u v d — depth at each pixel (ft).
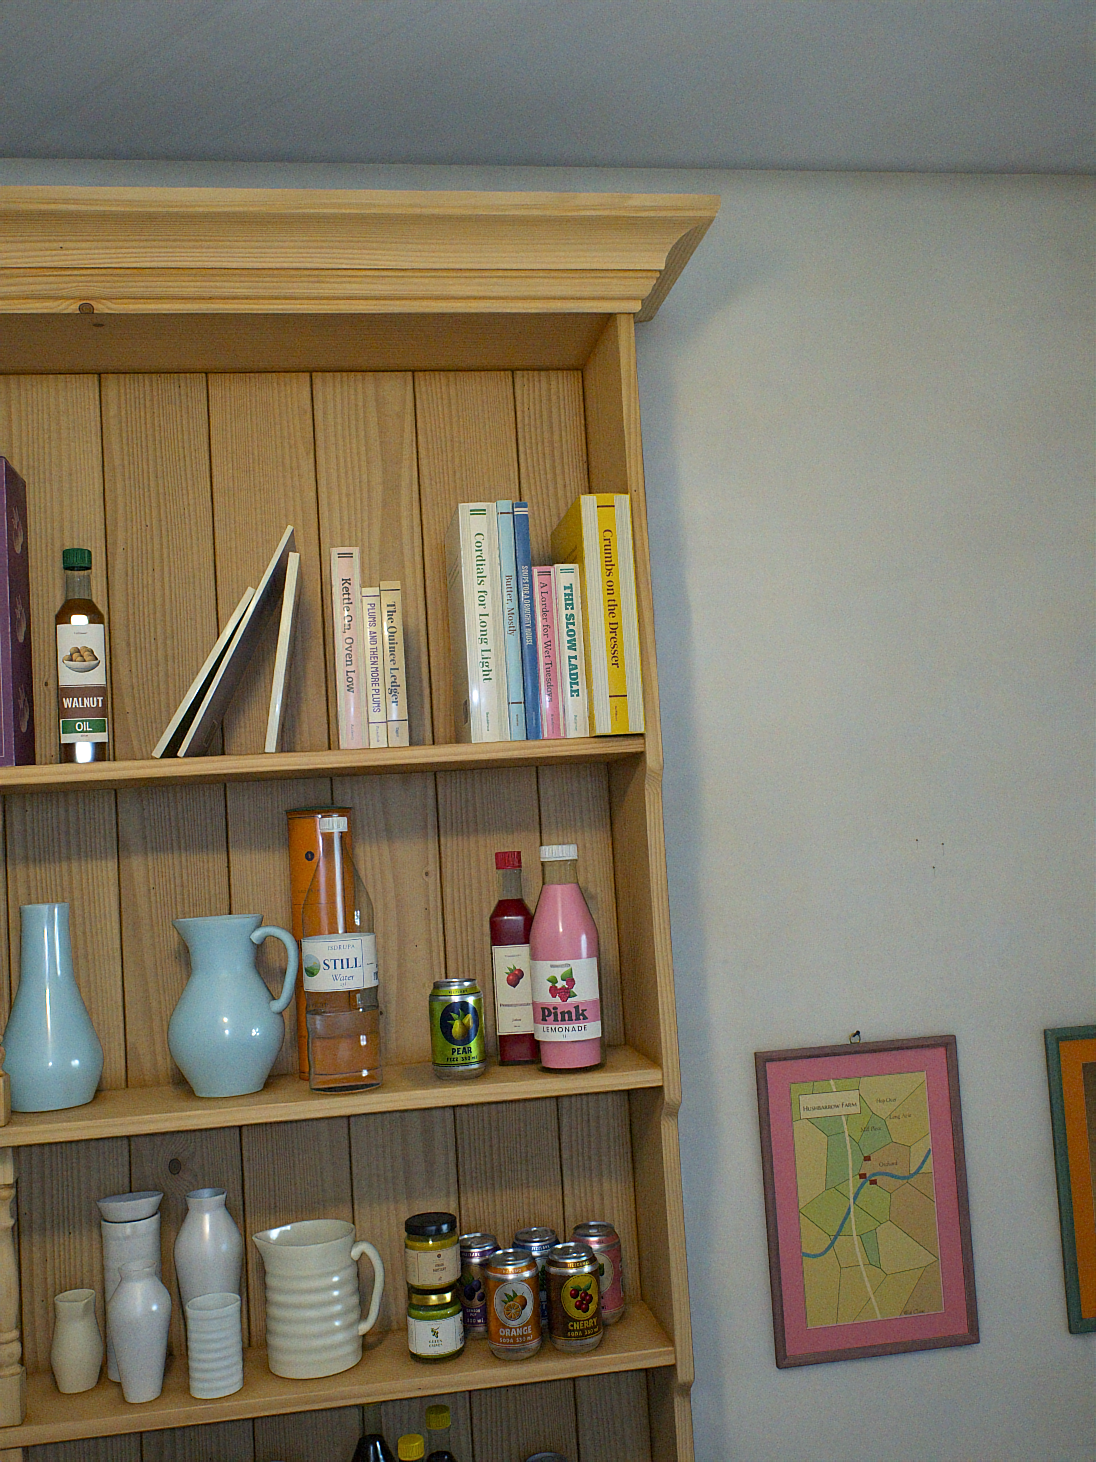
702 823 6.203
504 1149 5.882
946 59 5.630
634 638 5.353
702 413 6.358
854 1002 6.246
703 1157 6.083
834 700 6.346
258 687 5.878
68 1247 5.583
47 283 5.087
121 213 4.953
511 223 5.219
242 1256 5.532
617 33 5.301
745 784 6.249
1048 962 6.405
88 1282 5.585
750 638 6.307
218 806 5.811
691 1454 5.433
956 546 6.500
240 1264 5.498
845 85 5.784
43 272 5.067
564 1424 5.830
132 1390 5.138
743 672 6.289
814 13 5.248
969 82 5.821
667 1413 5.557
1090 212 6.749
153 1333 5.145
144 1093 5.500
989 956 6.363
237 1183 5.702
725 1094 6.121
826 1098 6.171
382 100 5.680
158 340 5.553
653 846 5.409
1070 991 6.411
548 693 5.354
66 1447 5.523
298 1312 5.292
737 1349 6.039
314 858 5.586
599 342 5.833
